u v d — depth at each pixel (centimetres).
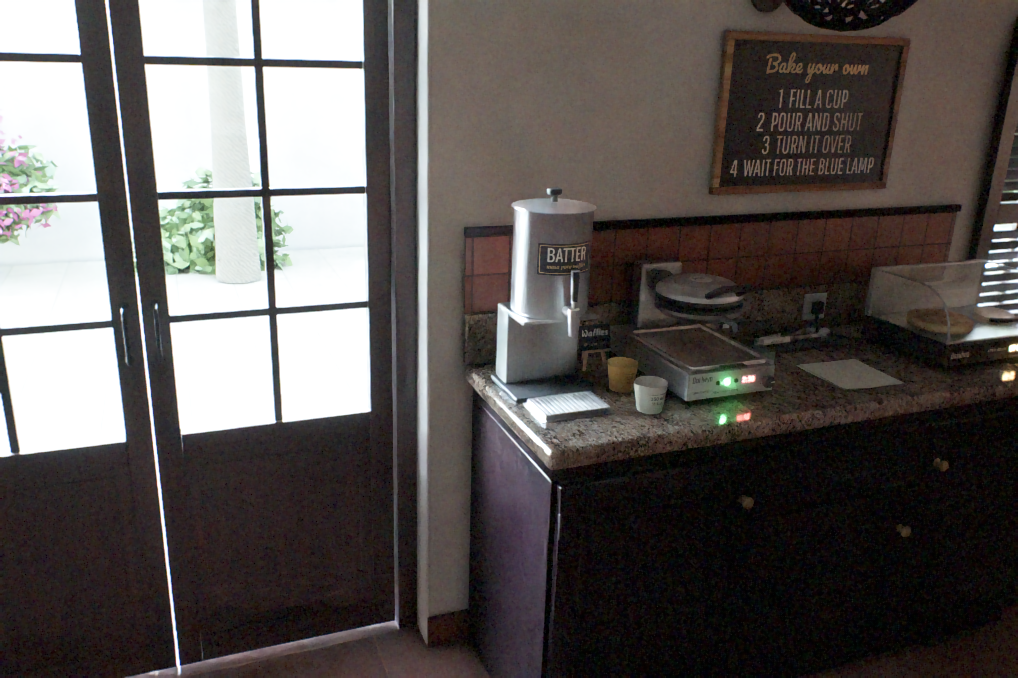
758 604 223.6
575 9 214.6
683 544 208.0
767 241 257.0
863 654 256.7
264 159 211.7
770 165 248.6
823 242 265.0
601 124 226.7
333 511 247.5
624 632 209.6
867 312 260.3
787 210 257.6
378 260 229.2
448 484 243.1
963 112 271.2
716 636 222.5
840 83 248.8
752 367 212.4
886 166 263.4
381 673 245.4
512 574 219.4
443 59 206.3
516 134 218.9
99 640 233.4
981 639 267.6
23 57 187.0
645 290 235.9
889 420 224.2
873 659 257.2
